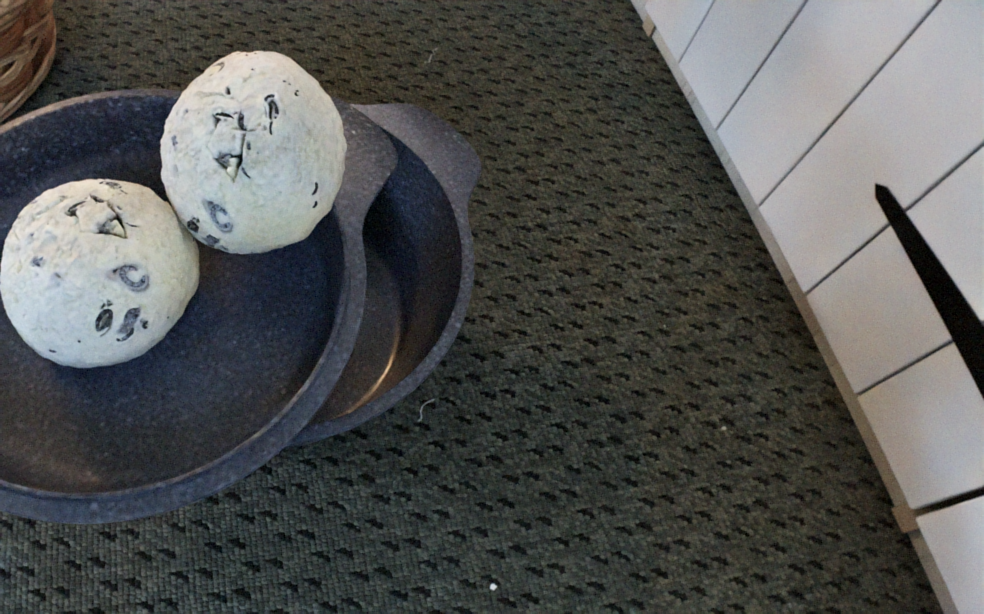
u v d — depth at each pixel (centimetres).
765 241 61.0
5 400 39.6
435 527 48.2
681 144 66.8
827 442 52.1
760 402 53.6
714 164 65.7
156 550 46.8
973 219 39.4
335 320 37.5
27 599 44.9
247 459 33.6
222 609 45.1
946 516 43.0
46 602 44.9
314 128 36.0
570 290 58.1
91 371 40.6
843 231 49.6
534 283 58.3
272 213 36.4
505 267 59.0
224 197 36.6
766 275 59.6
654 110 68.9
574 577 46.8
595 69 71.5
